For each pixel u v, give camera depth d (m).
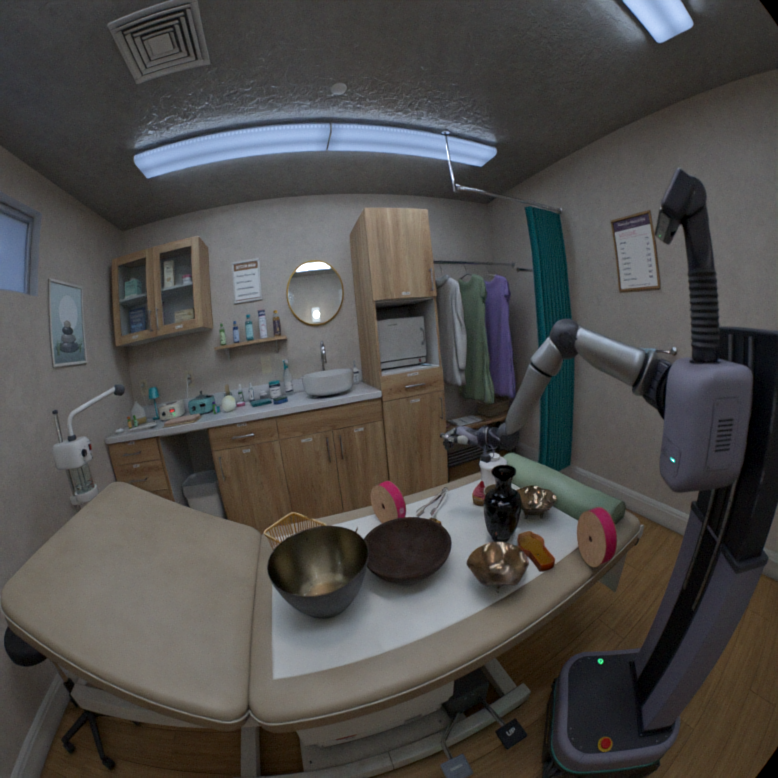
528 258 2.415
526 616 0.519
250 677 0.439
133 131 0.929
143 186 1.420
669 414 0.397
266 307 2.326
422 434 2.199
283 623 0.588
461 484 1.163
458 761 0.509
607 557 0.533
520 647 0.989
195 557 0.700
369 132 1.488
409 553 0.797
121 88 0.645
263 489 1.920
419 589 0.671
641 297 1.419
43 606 0.261
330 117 1.364
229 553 0.791
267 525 1.950
